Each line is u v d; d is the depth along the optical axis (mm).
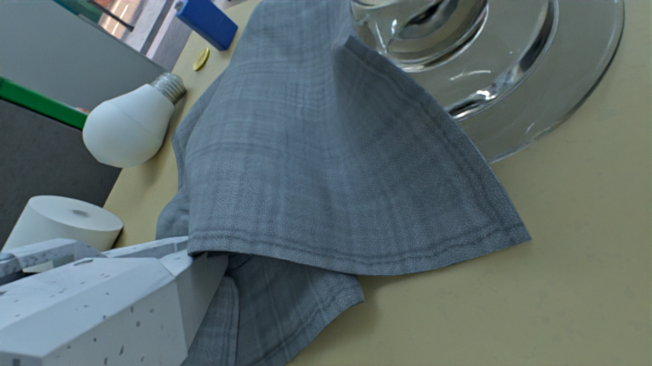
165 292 77
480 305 82
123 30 7218
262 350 121
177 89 273
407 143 100
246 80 162
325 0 166
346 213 114
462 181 88
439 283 90
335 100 138
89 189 352
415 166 100
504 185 89
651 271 65
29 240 217
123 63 1816
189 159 130
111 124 235
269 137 130
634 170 72
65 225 222
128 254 114
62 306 58
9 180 303
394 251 100
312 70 164
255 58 174
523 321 75
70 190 340
